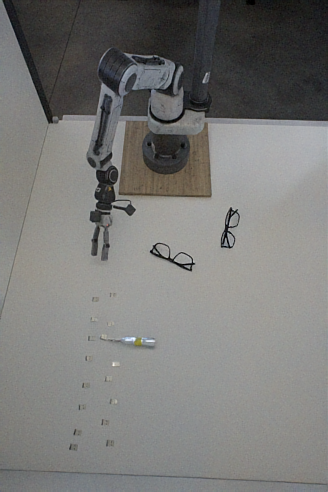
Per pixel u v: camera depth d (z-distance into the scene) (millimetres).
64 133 1197
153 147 1064
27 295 922
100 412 790
